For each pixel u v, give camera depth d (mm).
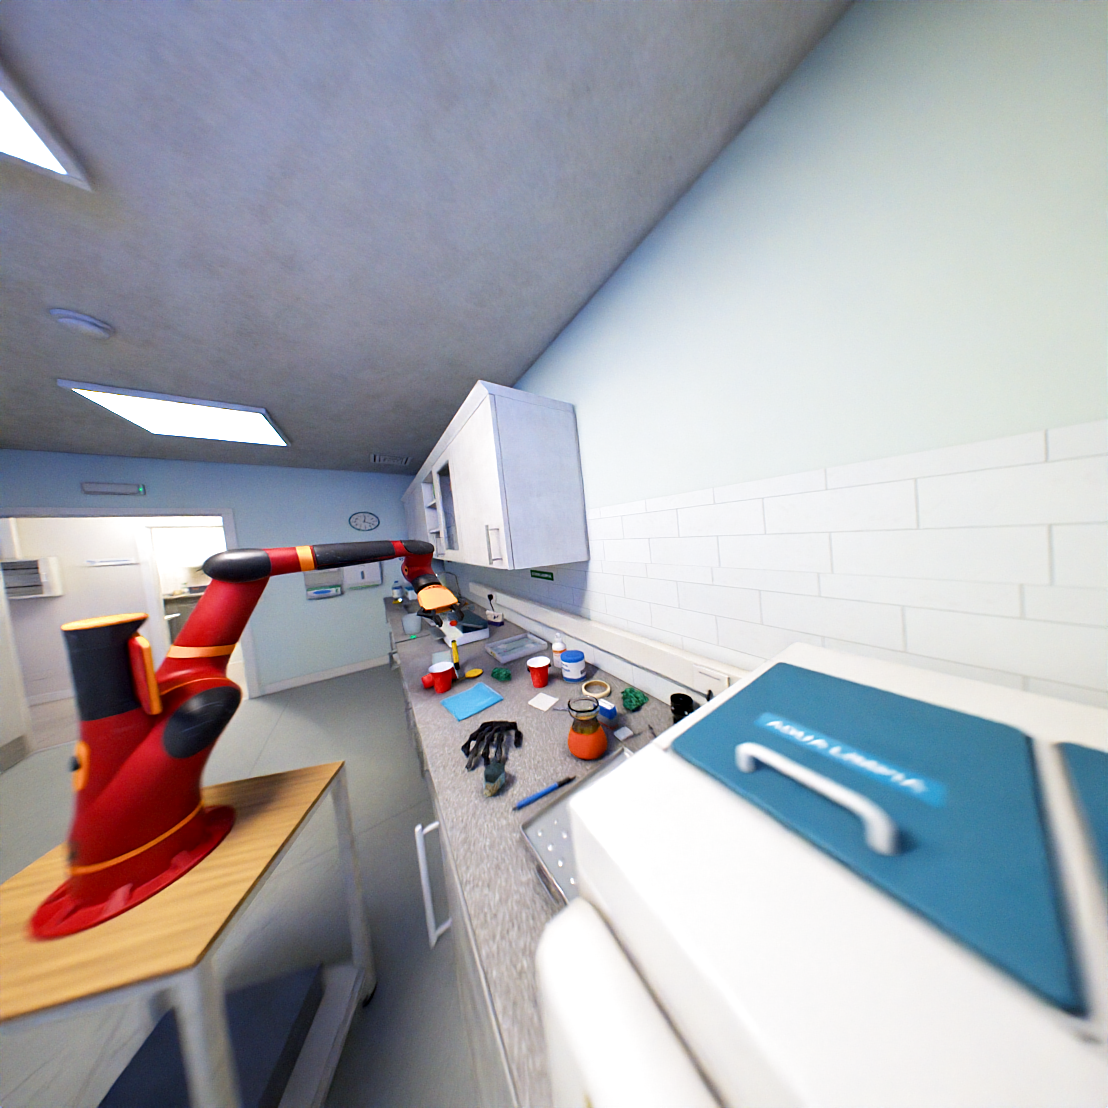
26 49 424
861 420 468
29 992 375
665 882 176
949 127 374
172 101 480
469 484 1122
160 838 505
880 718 298
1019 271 347
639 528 863
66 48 425
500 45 445
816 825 197
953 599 408
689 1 417
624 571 934
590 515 1044
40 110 480
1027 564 359
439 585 947
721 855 188
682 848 194
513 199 648
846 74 441
